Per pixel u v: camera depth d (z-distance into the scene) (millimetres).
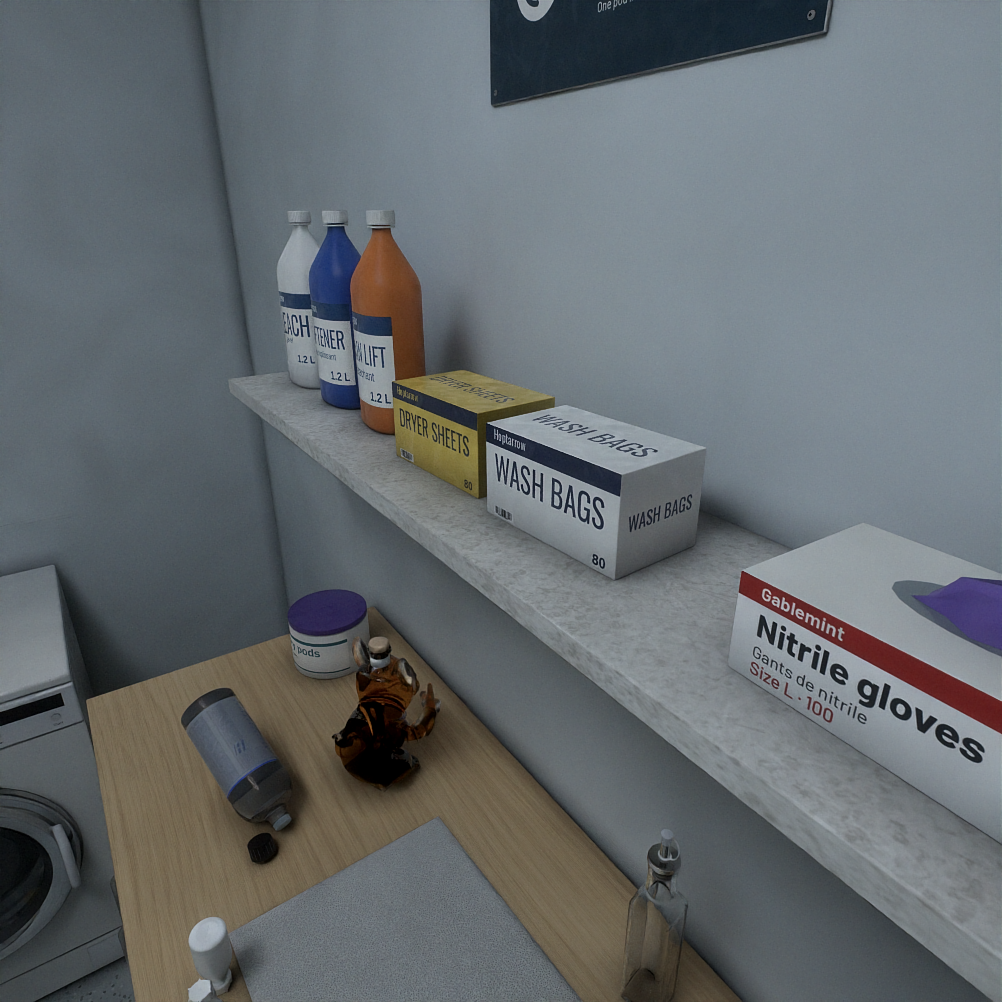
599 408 755
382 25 958
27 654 1462
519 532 619
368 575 1538
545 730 1018
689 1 547
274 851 938
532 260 795
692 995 772
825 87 479
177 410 1916
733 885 746
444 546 607
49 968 1596
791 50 493
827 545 438
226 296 1890
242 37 1442
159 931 845
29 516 1798
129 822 997
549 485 573
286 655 1368
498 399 702
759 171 534
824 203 498
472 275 908
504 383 766
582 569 555
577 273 736
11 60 1496
